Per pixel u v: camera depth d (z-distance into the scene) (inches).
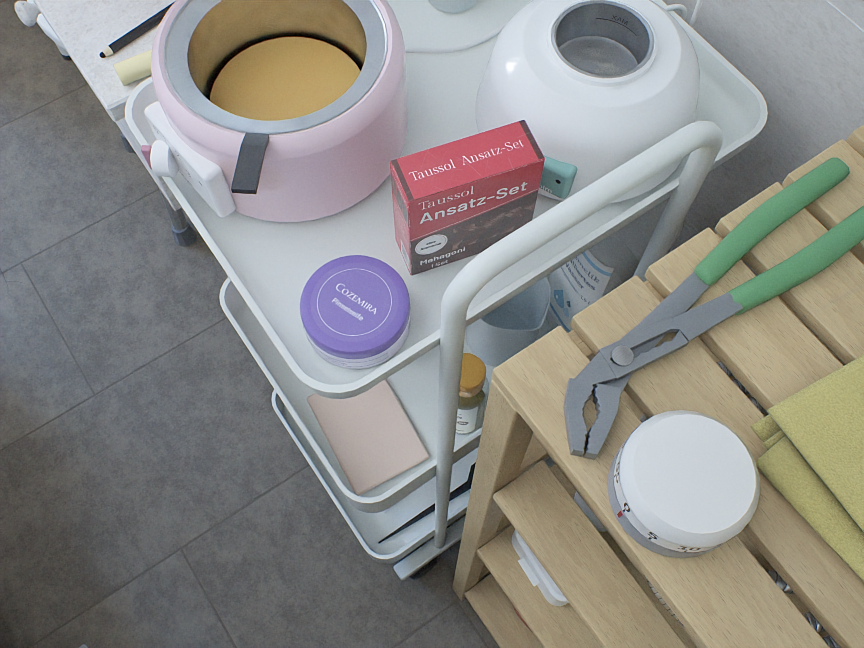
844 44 22.56
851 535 15.91
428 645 47.91
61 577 49.53
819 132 24.96
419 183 19.51
